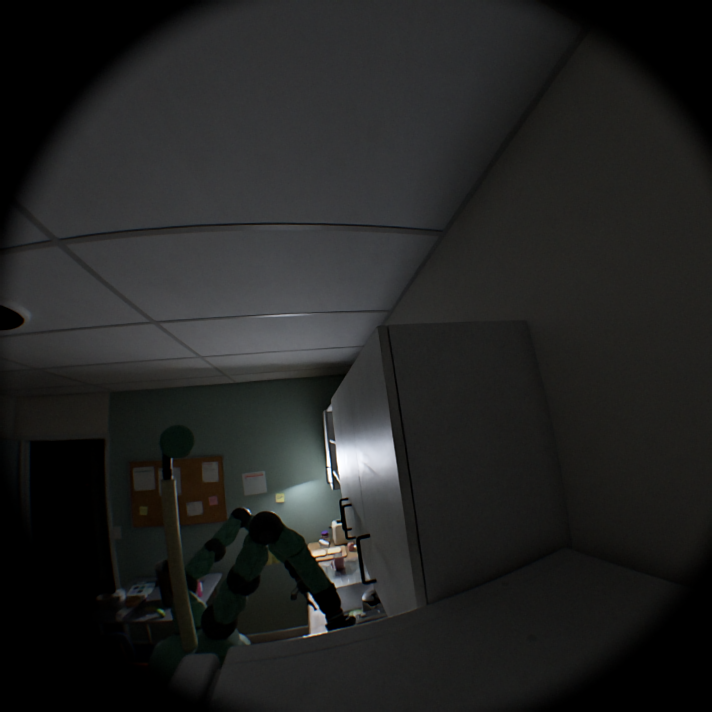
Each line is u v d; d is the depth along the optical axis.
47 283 0.685
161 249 0.703
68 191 0.438
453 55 0.360
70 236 0.552
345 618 0.764
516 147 0.520
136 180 0.477
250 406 2.577
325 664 0.244
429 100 0.439
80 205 0.482
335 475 1.941
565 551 0.398
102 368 1.591
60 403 2.090
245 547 0.714
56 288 0.723
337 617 0.761
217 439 2.420
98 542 2.920
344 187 0.627
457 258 0.803
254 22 0.278
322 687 0.210
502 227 0.603
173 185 0.519
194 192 0.552
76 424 2.091
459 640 0.260
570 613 0.256
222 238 0.721
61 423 2.048
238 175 0.539
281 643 0.281
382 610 0.951
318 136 0.487
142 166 0.452
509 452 0.470
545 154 0.454
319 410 2.726
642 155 0.291
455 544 0.404
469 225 0.727
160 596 1.611
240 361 1.922
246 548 0.709
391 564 0.494
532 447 0.484
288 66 0.351
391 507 0.467
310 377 2.795
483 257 0.685
